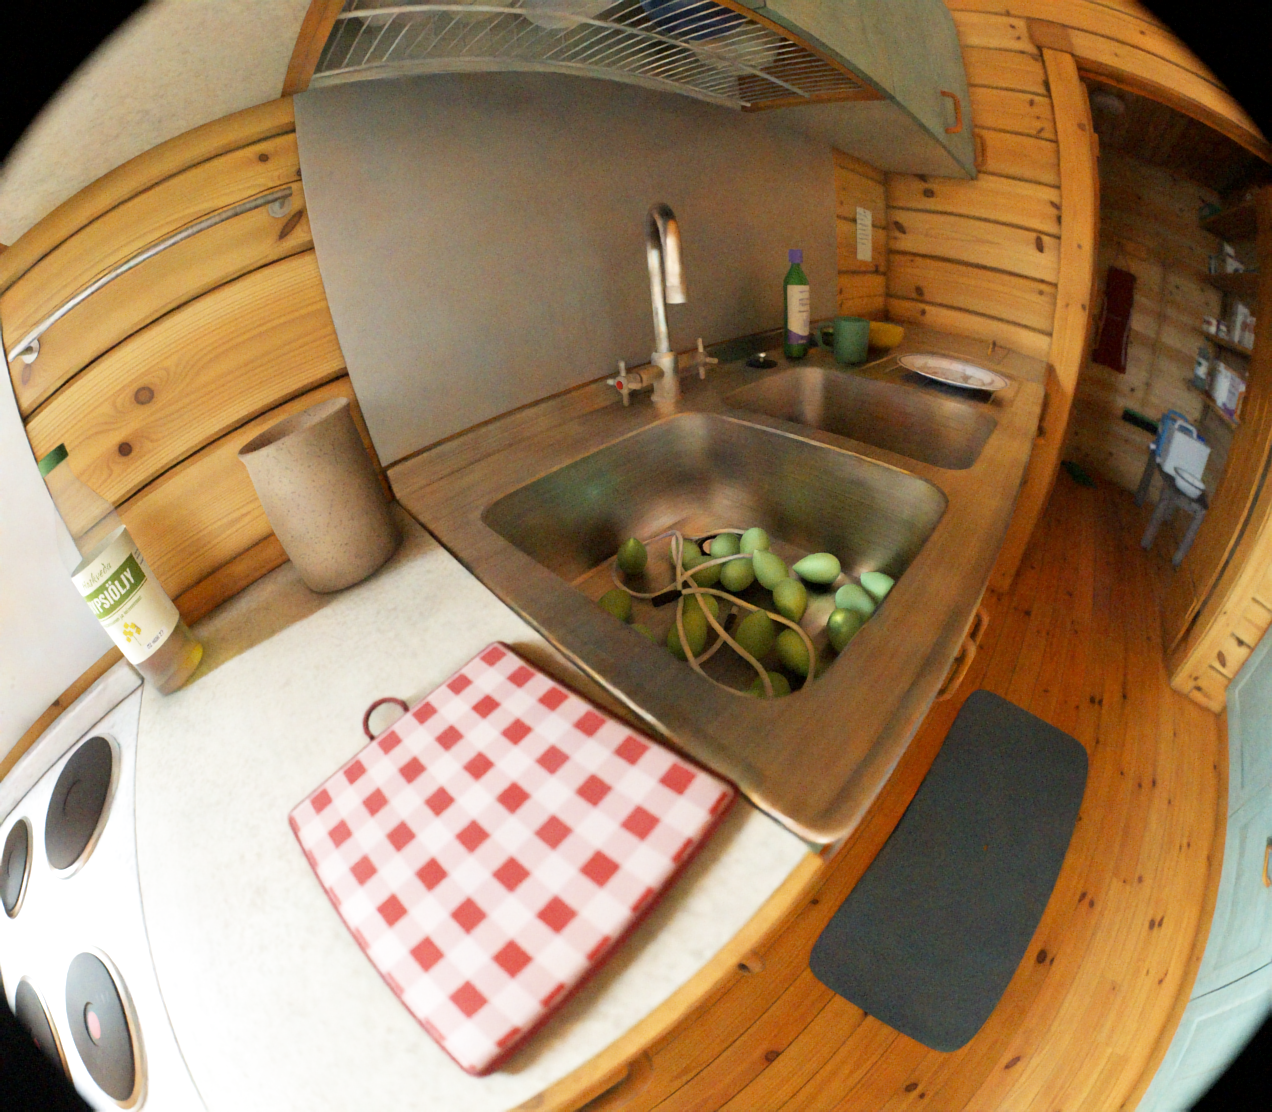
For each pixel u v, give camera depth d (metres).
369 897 0.173
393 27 0.206
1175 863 0.525
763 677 0.424
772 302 0.896
